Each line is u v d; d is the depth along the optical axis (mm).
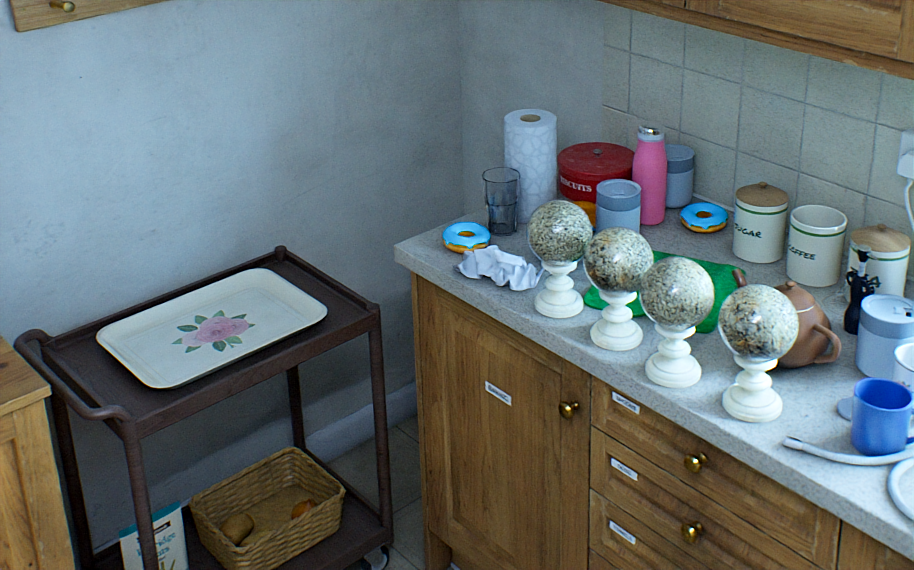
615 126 2706
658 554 2103
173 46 2523
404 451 3213
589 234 2072
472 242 2343
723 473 1907
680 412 1879
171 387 2285
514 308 2160
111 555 2710
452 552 2792
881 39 1774
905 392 1749
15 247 2422
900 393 1760
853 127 2219
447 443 2549
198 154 2644
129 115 2502
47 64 2352
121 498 2786
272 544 2611
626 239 1958
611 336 2026
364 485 3090
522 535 2418
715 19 2028
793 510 1809
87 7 2354
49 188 2432
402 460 3178
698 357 1997
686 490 1984
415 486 3079
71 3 2255
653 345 2034
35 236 2444
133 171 2548
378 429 2621
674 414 1892
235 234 2777
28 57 2323
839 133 2247
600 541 2214
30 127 2367
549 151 2418
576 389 2136
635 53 2591
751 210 2251
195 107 2603
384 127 2989
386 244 3115
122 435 2178
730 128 2446
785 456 1754
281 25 2690
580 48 2732
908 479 1703
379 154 3004
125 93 2481
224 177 2708
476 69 3054
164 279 2682
